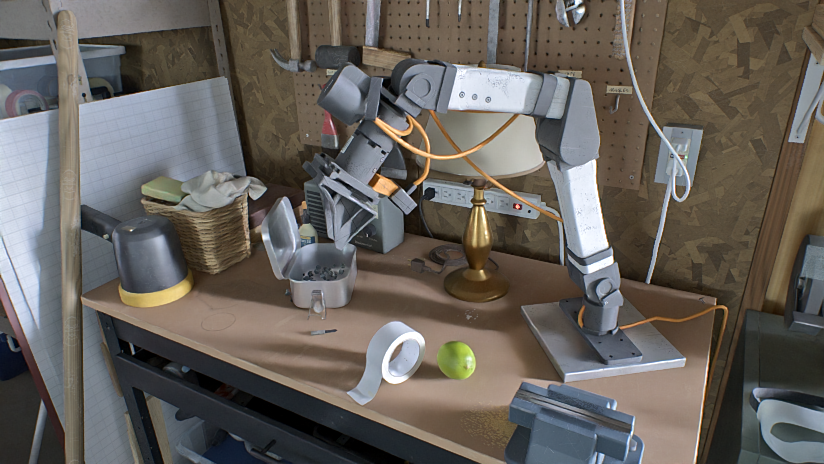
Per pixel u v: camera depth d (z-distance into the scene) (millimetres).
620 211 1232
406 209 828
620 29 1029
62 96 1179
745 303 1175
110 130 1321
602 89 1131
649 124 1135
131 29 1336
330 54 1333
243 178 1296
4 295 1180
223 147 1623
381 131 751
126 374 1235
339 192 746
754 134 1051
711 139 1090
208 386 1223
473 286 1164
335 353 1003
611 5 1065
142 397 1390
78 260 1214
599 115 1154
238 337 1057
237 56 1614
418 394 898
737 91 1038
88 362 1354
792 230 1156
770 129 1035
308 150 1617
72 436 1227
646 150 1157
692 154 1076
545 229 1339
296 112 1585
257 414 1048
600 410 678
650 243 1227
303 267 1263
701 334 1026
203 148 1561
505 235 1400
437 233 1502
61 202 1196
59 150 1227
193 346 1056
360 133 774
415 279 1244
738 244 1138
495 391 899
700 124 1089
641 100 965
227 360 1016
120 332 1231
